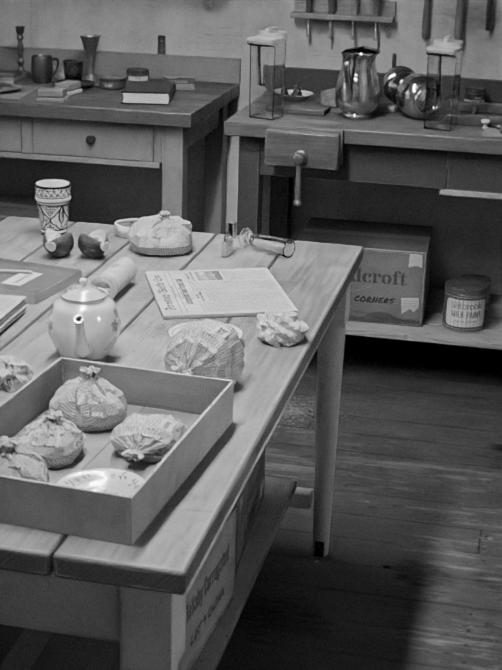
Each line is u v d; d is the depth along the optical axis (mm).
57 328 2305
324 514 3291
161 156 4293
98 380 2064
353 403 4304
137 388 2143
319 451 3235
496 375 4579
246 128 4170
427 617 3074
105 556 1690
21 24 4911
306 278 2864
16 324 2530
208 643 2605
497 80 4576
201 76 4802
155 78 4843
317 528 3309
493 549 3393
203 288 2747
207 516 1803
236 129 4178
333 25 4660
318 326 2570
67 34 4885
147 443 1932
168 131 4250
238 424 2105
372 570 3276
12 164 5101
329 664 2880
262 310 2621
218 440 2044
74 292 2311
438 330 4404
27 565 1704
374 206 4839
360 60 4189
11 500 1750
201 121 4519
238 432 2075
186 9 4757
